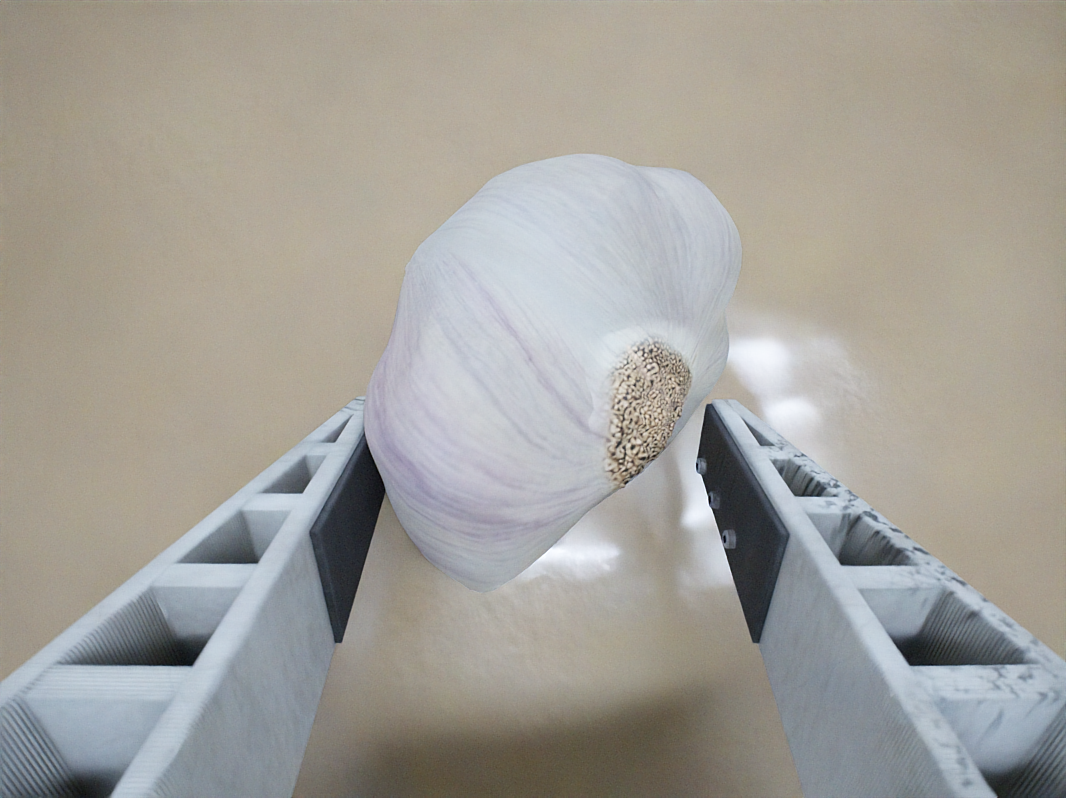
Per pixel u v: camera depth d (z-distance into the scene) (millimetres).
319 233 136
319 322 132
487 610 121
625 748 116
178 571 62
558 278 82
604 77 145
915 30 149
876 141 143
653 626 120
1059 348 133
